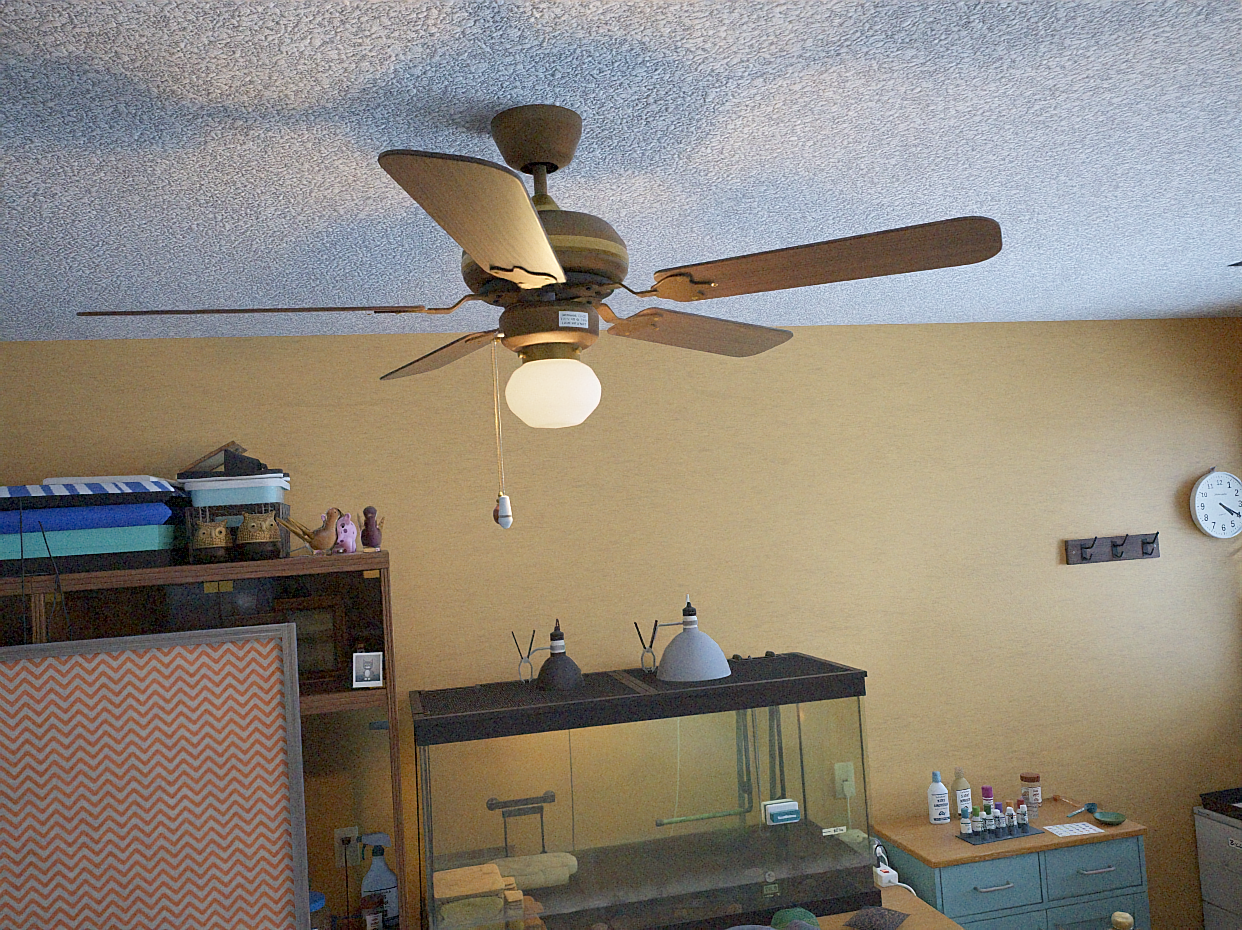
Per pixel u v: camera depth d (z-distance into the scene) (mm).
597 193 1916
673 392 3318
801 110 1581
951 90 1542
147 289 2402
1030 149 1829
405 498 3097
